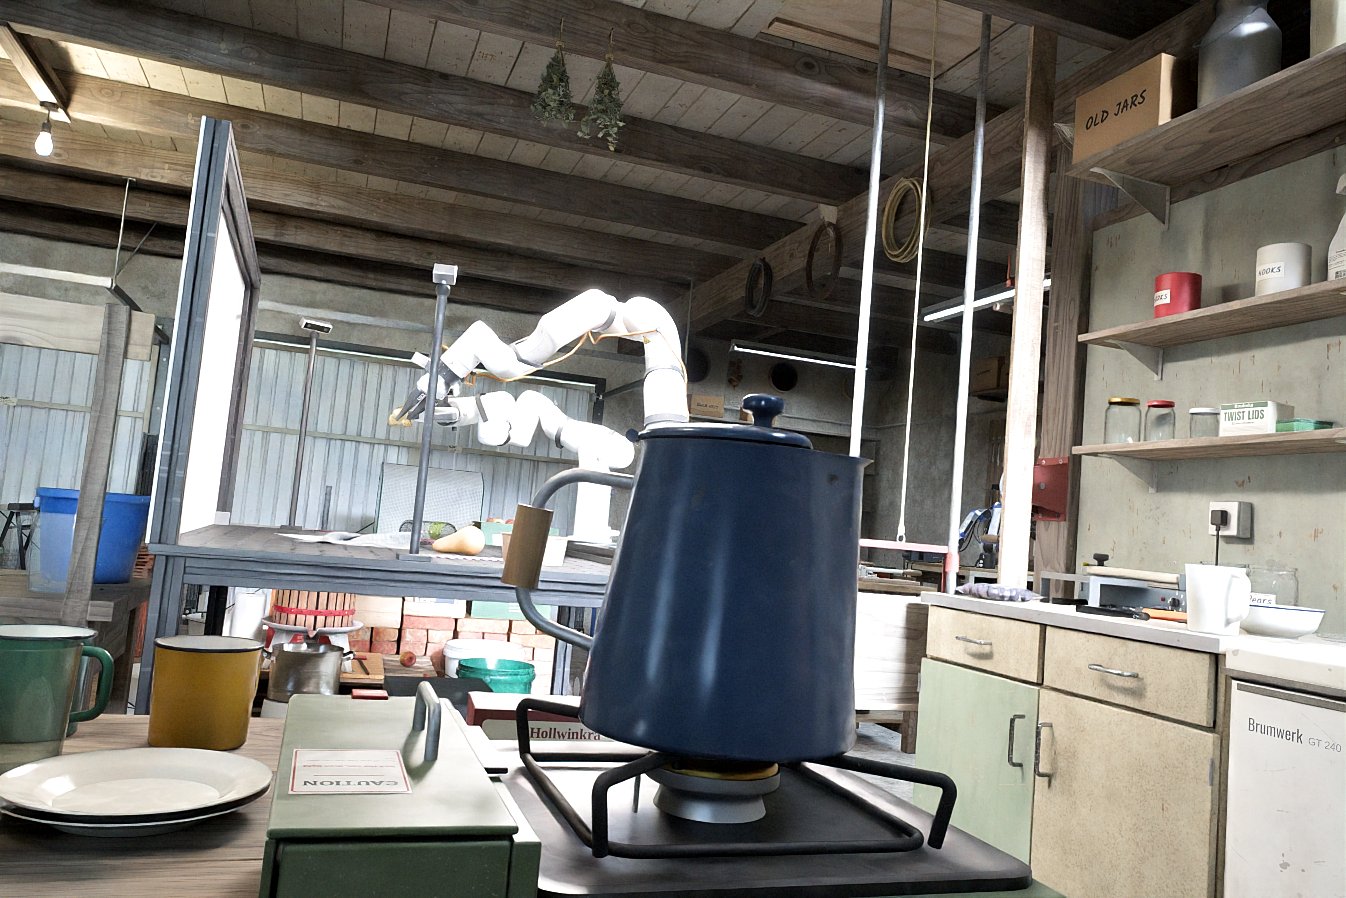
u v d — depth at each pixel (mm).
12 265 4991
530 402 3002
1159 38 2880
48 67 4049
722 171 4434
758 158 4497
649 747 462
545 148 4781
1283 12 2494
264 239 6245
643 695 469
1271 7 2530
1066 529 3033
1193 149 2586
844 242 4588
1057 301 3182
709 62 3481
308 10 3630
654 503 498
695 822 491
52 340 1795
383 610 4712
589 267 6920
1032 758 2257
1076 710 2146
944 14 3326
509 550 550
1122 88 2660
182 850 570
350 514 7431
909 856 466
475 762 440
